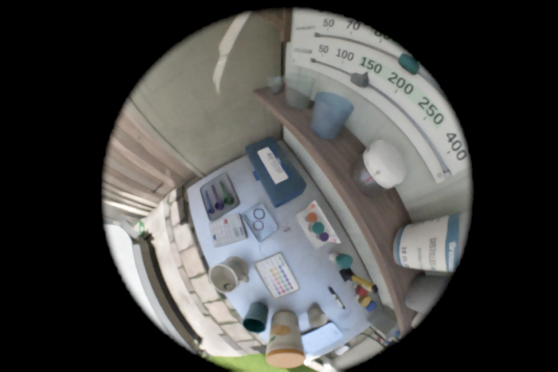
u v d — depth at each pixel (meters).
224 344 0.510
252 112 0.355
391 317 0.149
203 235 0.356
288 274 0.328
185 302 0.721
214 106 0.252
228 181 0.432
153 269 0.679
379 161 0.092
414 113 0.061
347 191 0.139
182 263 0.957
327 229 0.327
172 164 0.971
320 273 0.334
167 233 1.057
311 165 0.411
